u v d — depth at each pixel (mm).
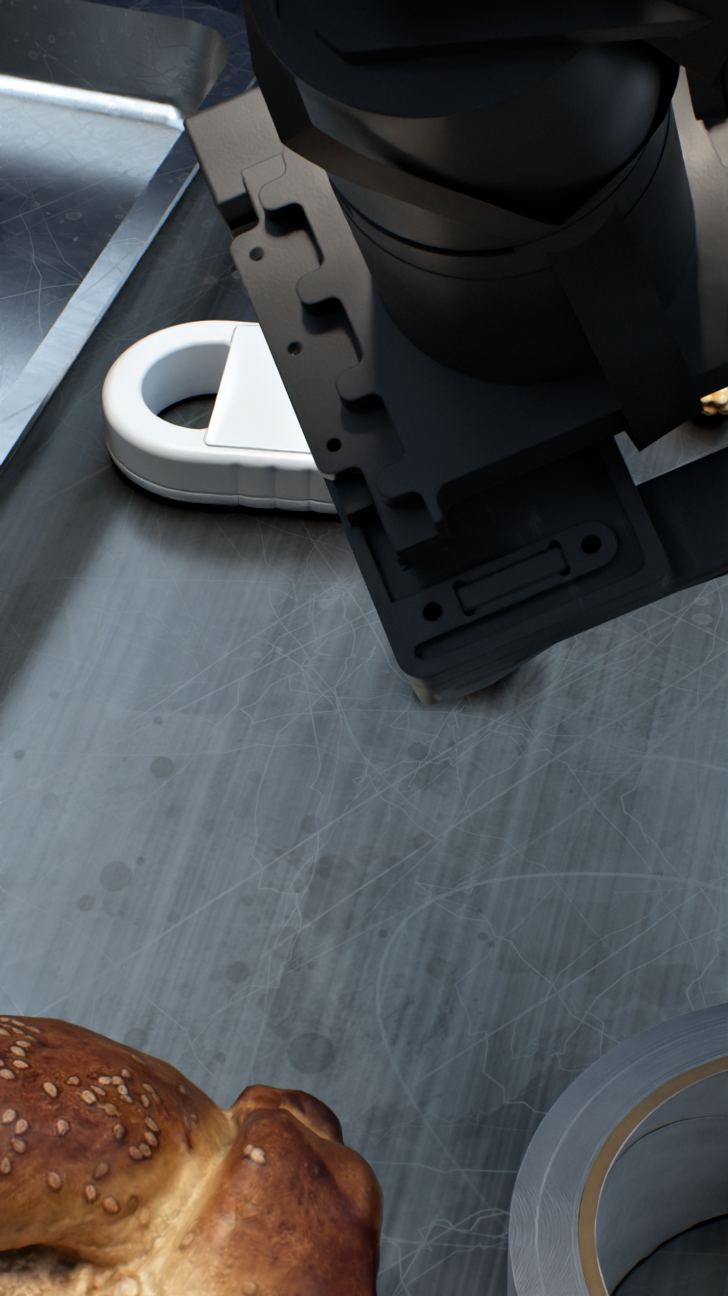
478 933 668
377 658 727
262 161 579
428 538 552
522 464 554
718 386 554
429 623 560
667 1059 585
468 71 456
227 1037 648
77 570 749
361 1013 652
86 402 794
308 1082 640
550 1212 561
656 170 510
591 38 452
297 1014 652
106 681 723
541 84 454
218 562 751
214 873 680
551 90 457
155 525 761
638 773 700
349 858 683
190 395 792
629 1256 602
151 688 721
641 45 477
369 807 694
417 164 470
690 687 719
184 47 869
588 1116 576
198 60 868
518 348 536
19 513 764
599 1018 651
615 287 517
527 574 560
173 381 786
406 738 709
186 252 838
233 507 765
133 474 765
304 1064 643
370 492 561
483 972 660
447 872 680
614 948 664
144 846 686
